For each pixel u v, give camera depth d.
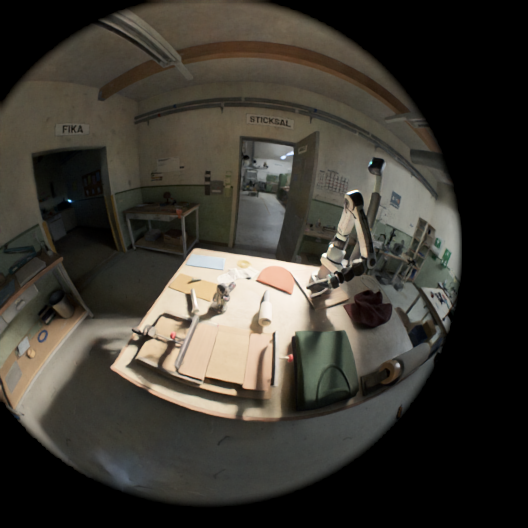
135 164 2.453
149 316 0.554
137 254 2.657
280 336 0.469
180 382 0.334
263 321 0.489
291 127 1.534
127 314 1.481
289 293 0.663
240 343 0.427
